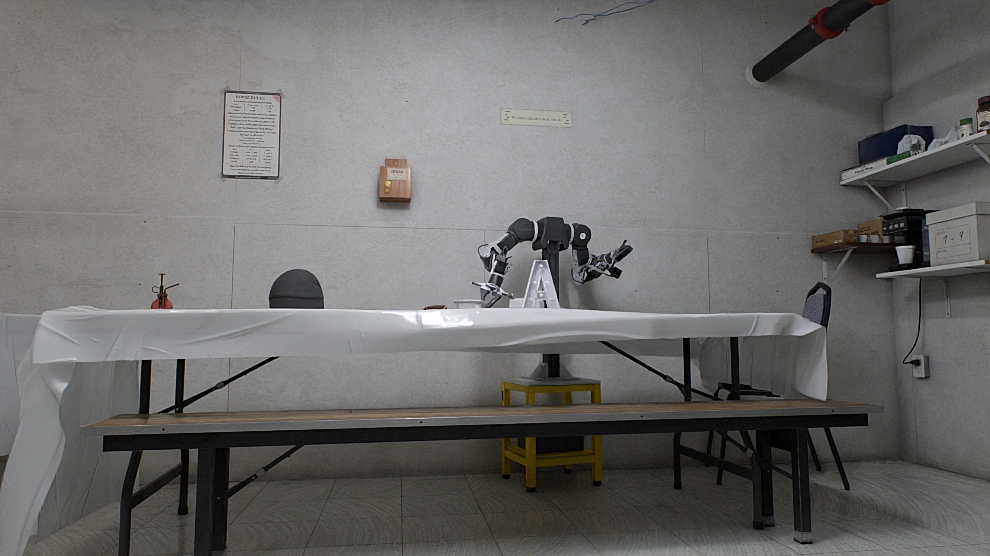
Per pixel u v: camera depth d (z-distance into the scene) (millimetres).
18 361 2278
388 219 3165
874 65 3680
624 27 3455
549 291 2412
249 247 3050
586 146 3362
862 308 3532
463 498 2636
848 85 3642
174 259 2992
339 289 3099
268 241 3066
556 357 2965
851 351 3499
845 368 3484
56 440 1742
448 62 3284
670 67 3477
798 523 2069
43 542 2071
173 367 2950
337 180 3143
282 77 3145
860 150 3543
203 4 3116
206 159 3054
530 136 3318
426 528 2222
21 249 2894
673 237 3394
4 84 2943
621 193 3369
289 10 3179
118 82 3022
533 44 3365
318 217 3113
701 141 3468
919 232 3146
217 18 3120
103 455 2223
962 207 2806
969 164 3099
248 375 2999
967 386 3093
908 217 3114
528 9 3378
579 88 3384
